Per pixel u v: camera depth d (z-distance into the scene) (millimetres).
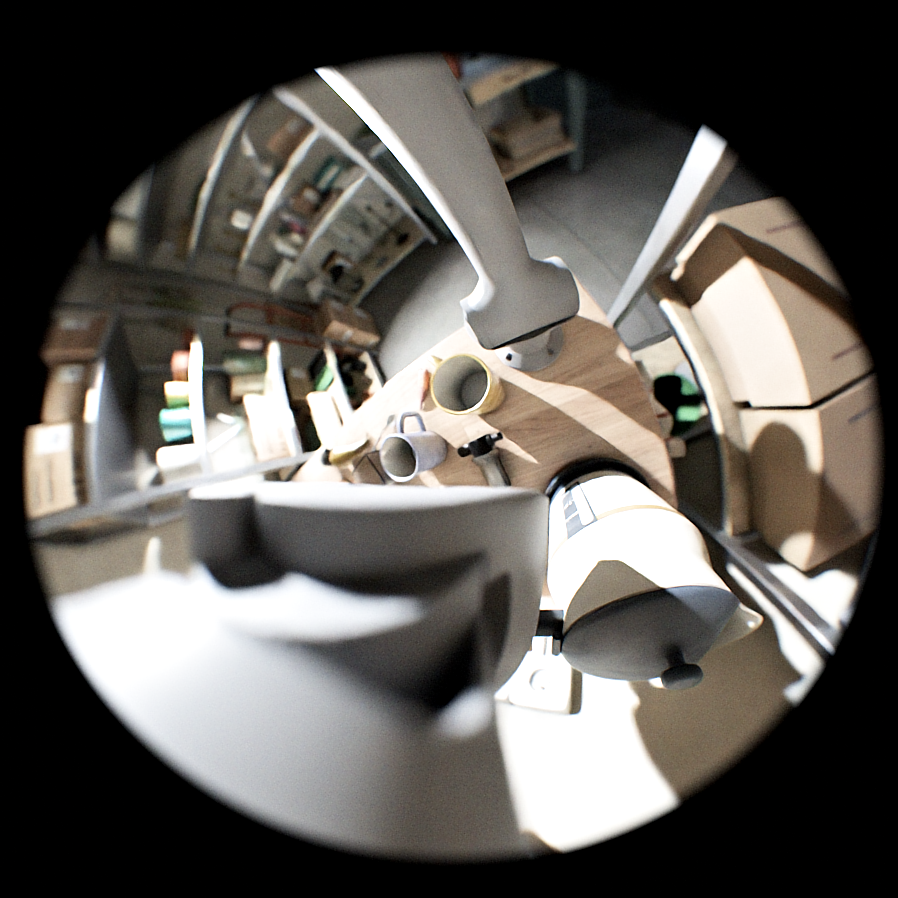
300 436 1042
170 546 356
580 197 487
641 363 230
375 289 1348
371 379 1375
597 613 71
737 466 142
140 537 256
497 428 300
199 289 535
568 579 116
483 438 278
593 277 689
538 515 54
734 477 147
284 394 725
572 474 247
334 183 411
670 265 117
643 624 54
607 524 115
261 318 999
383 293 1321
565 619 94
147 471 343
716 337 116
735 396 124
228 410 753
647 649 51
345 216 741
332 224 761
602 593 79
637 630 55
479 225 67
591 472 217
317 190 440
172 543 368
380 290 1327
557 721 103
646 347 574
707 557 65
